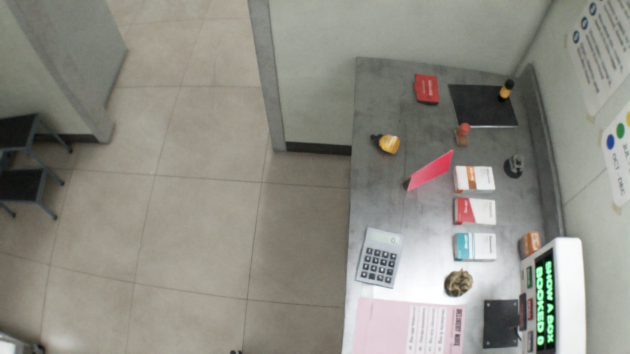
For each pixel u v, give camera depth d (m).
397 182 1.244
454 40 1.413
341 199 2.151
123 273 1.954
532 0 1.167
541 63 1.277
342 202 2.145
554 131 1.198
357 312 1.087
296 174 2.202
